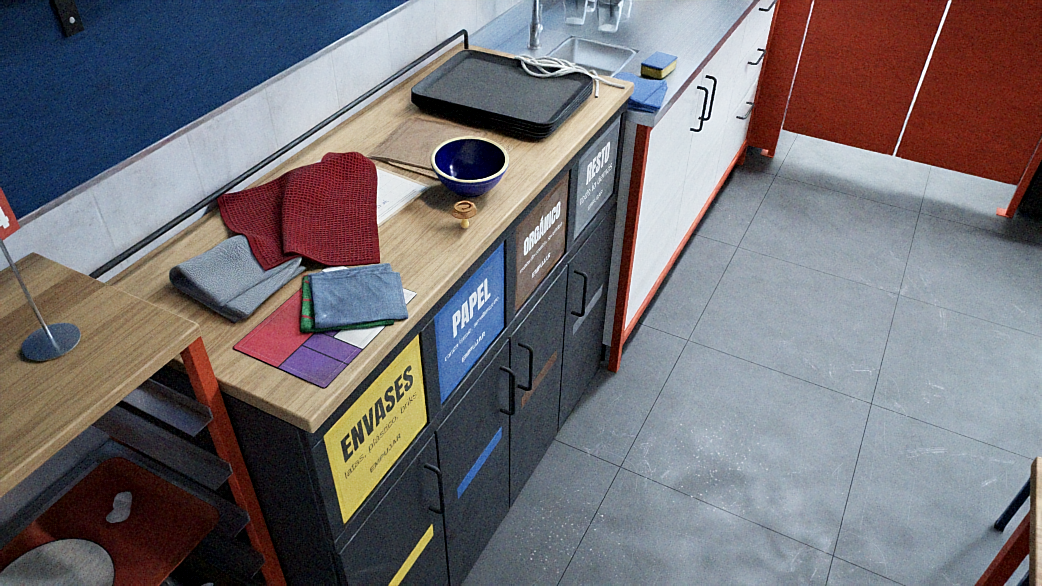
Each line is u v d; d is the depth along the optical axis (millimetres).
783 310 2803
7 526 1293
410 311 1273
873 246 3102
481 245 1420
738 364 2595
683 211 2756
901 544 2092
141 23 1232
